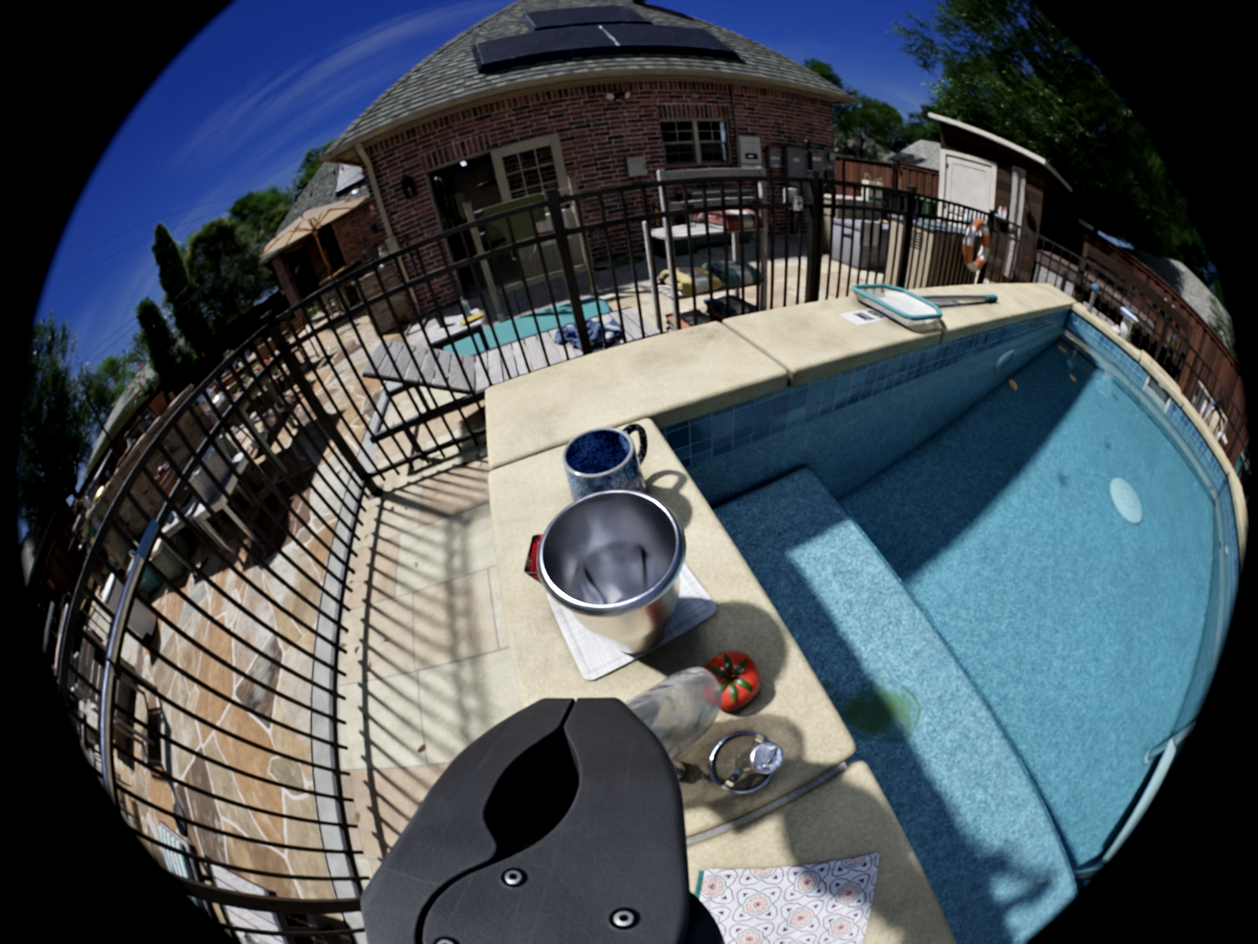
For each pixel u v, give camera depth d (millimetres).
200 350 6967
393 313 1480
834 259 4250
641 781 71
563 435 652
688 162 4524
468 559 1614
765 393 723
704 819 237
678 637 377
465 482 1995
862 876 151
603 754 83
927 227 2159
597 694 342
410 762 951
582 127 3711
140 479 1420
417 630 1366
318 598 1514
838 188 7848
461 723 1076
